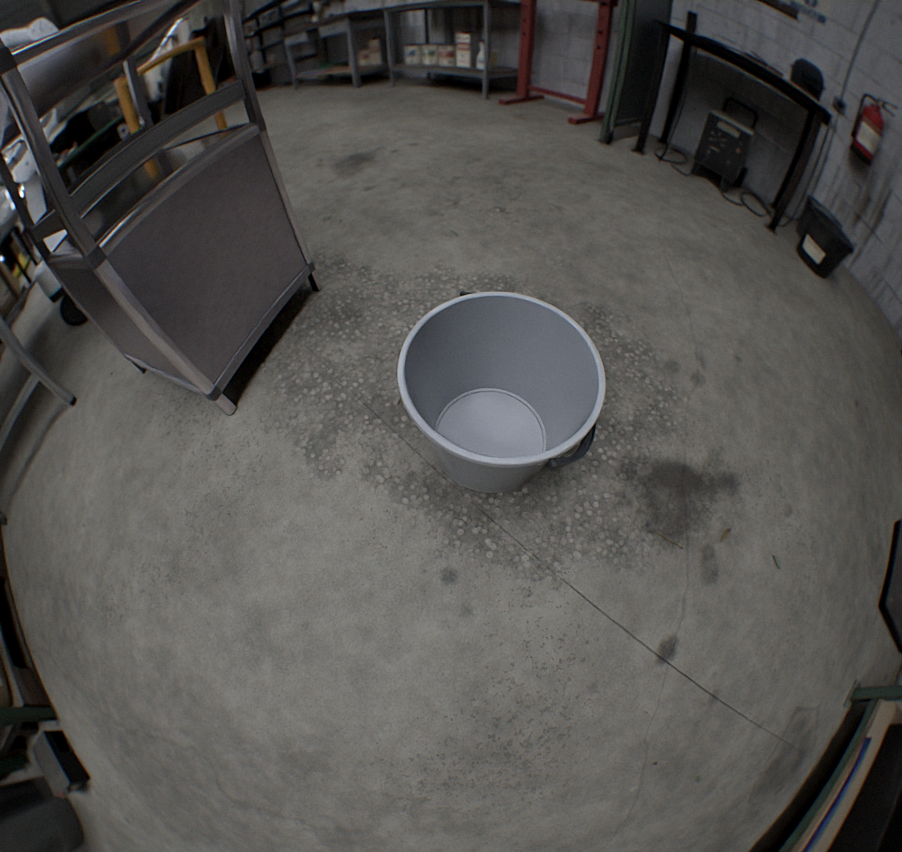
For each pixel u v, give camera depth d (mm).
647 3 659
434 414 656
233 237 548
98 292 385
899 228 531
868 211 729
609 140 1420
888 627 292
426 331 506
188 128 336
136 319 409
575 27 1307
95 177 227
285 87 3027
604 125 1371
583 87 1713
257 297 675
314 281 844
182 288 482
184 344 527
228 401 679
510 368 650
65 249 338
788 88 494
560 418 588
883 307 985
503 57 1844
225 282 574
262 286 678
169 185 362
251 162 501
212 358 606
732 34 610
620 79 1089
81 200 224
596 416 416
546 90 1686
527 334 567
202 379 589
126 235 330
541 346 568
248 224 570
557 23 1347
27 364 502
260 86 3644
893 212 515
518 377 660
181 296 486
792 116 793
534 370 619
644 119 1250
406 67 1966
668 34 733
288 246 707
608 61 1420
